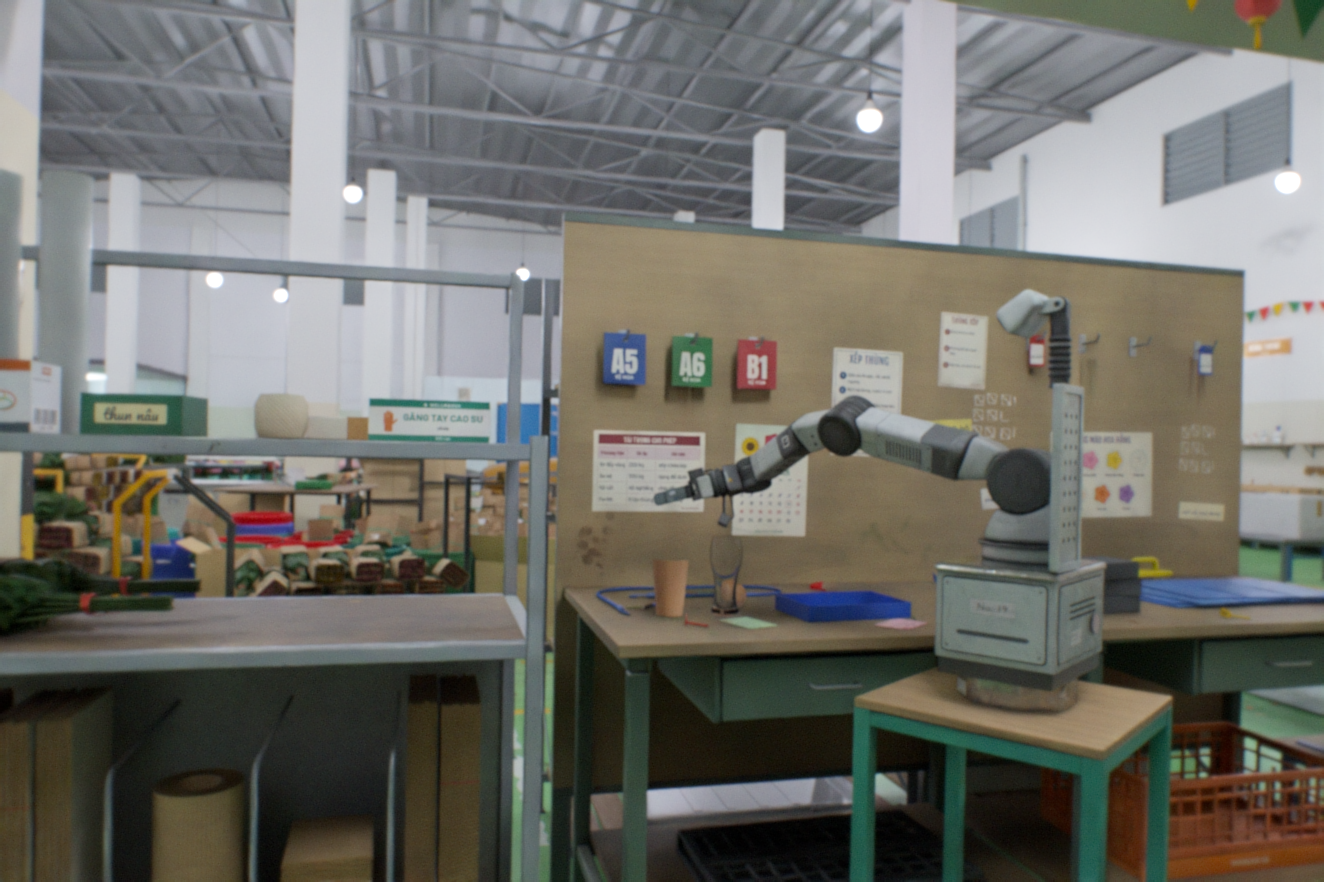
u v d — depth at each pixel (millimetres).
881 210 24196
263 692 2041
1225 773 2649
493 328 28914
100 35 17337
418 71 18168
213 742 2017
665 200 25261
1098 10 3256
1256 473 13099
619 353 2401
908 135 12330
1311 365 12298
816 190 23063
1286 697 4469
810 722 2579
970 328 2693
